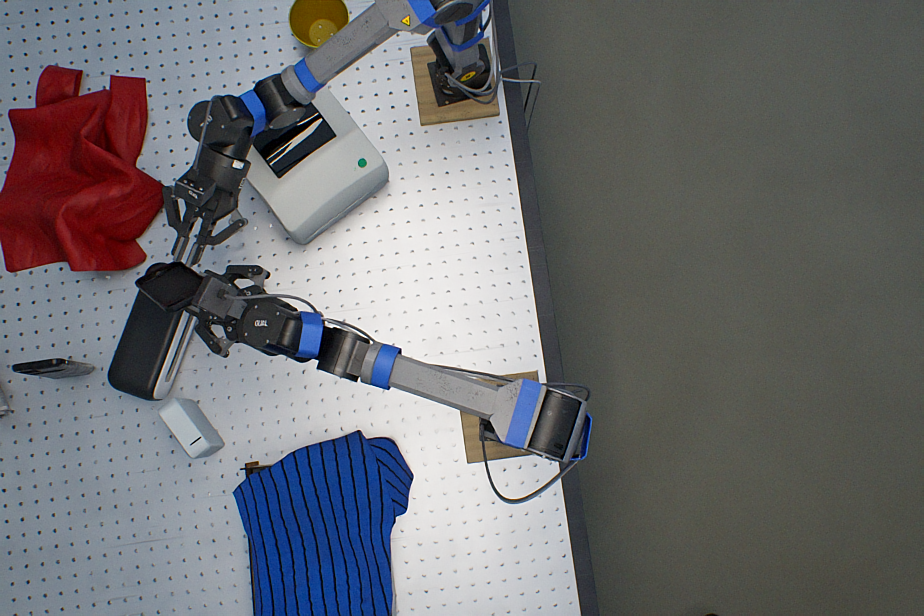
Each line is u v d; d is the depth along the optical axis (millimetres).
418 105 1742
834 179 2488
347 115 1606
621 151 2493
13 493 1682
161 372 1613
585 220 2474
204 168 1440
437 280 1724
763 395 2430
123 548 1673
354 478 1559
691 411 2425
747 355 2441
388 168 1744
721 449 2416
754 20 2531
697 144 2496
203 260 1726
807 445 2418
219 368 1706
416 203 1738
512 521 1681
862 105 2509
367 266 1726
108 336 1711
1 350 1707
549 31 2525
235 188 1462
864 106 2509
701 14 2532
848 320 2451
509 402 1255
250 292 1401
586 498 2402
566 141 2495
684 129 2500
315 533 1588
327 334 1323
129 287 1720
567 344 2441
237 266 1426
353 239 1731
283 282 1722
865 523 2399
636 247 2468
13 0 1773
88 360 1706
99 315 1714
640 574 2384
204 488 1684
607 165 2489
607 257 2465
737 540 2393
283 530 1589
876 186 2487
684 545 2391
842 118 2505
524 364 1709
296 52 1766
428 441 1694
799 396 2431
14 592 1665
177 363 1677
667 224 2474
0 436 1692
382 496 1547
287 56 1765
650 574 2384
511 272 1726
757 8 2535
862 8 2536
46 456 1689
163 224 1734
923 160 2495
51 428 1694
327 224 1675
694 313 2451
